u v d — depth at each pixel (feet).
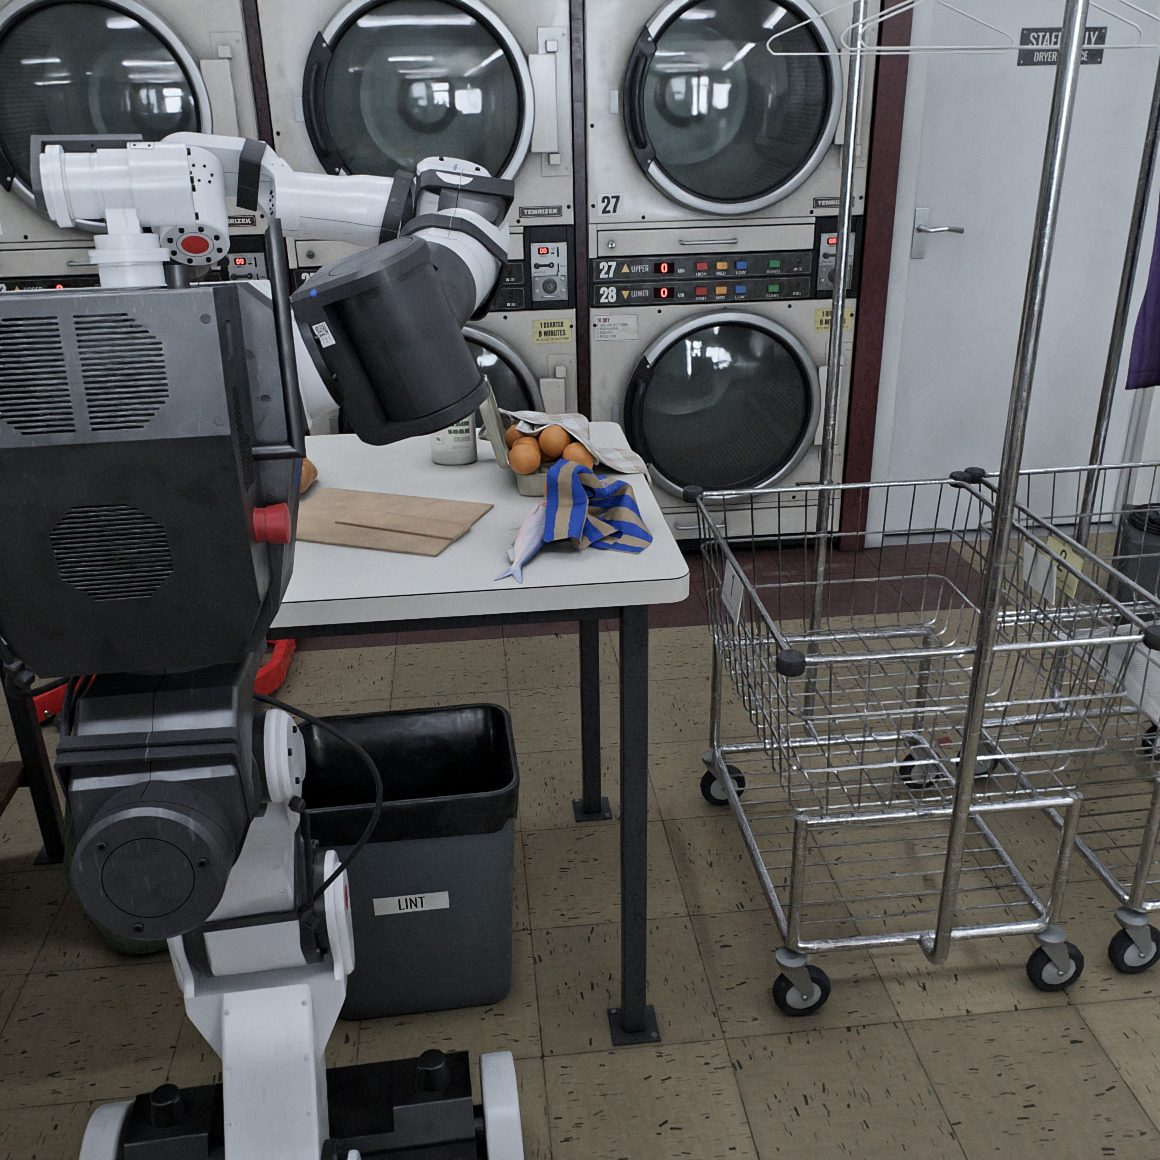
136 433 2.572
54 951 6.906
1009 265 11.634
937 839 7.744
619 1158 5.516
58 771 2.887
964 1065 5.990
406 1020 6.348
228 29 9.735
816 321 11.327
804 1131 5.637
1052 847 7.641
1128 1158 5.464
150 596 2.782
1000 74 10.861
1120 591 10.259
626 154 10.494
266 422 2.970
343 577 5.002
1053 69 10.894
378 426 3.186
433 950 6.181
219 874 2.822
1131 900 6.357
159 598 2.789
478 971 6.299
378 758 6.559
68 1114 5.812
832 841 7.745
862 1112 5.733
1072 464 12.634
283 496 3.028
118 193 2.982
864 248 11.048
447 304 3.147
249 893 3.967
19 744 7.363
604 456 6.407
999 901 7.158
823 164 10.717
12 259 10.290
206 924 4.004
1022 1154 5.495
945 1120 5.680
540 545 5.178
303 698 9.667
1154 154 6.874
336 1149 4.337
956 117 10.980
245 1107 4.185
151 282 3.074
